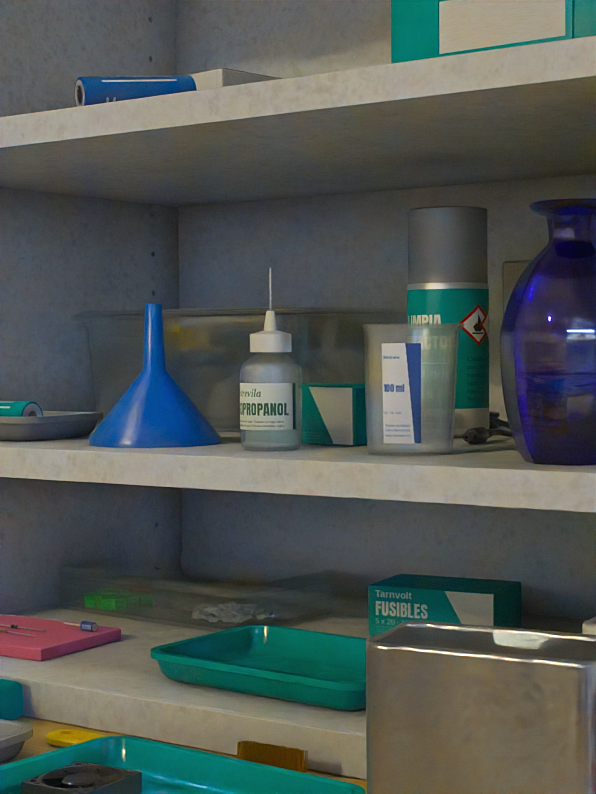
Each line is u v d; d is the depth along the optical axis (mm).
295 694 798
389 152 907
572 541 1049
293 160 941
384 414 778
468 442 867
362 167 981
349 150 896
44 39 1113
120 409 882
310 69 1163
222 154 910
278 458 769
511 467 698
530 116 770
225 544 1228
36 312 1110
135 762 744
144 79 871
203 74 1062
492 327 1079
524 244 1062
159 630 1017
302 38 1166
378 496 730
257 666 890
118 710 829
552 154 923
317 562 1175
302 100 747
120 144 862
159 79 875
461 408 929
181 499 1253
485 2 729
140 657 928
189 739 800
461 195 1090
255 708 794
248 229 1203
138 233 1203
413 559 1124
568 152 914
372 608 989
